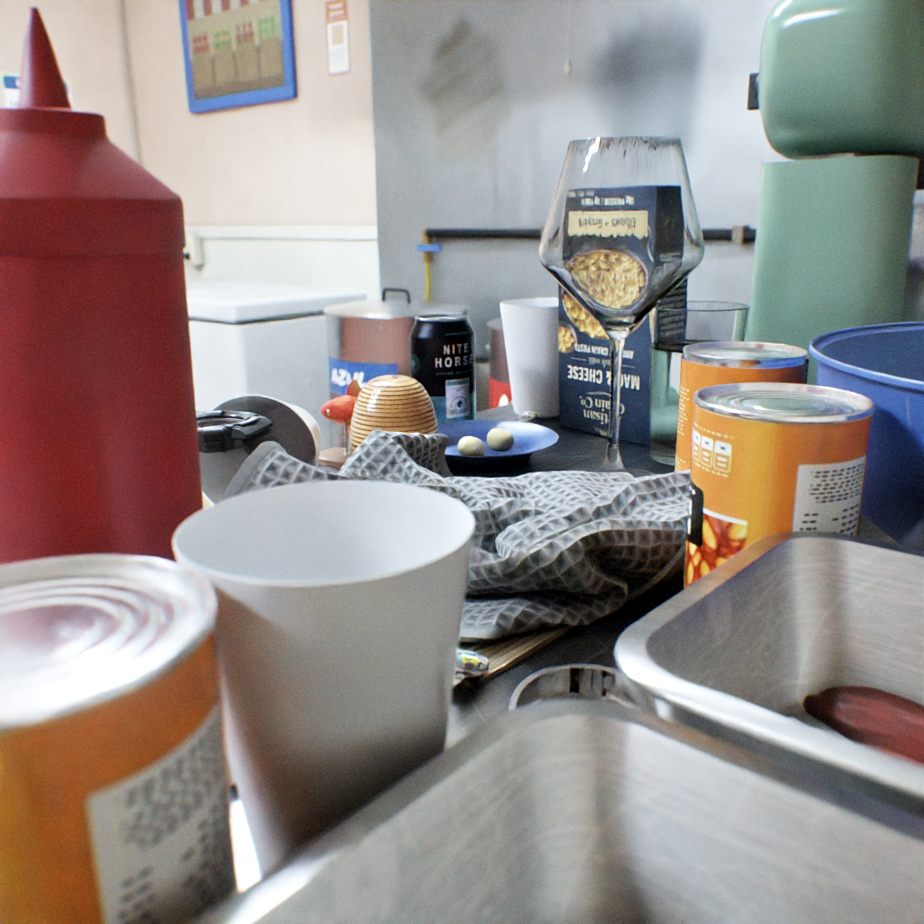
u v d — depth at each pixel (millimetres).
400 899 187
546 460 695
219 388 2482
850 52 624
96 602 195
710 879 207
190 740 174
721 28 1927
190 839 177
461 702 351
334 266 2938
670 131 2053
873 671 335
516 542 437
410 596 210
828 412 368
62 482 277
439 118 2496
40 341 264
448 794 199
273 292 2659
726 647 303
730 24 1912
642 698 339
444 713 240
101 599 196
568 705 228
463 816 202
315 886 170
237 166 3167
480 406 2641
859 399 385
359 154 2751
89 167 266
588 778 224
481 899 207
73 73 3329
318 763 219
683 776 210
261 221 3143
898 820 184
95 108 3413
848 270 670
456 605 229
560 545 395
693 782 209
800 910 193
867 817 185
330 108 2793
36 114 265
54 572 213
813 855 191
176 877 174
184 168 3385
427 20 2451
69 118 270
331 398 2354
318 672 208
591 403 767
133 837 164
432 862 195
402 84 2560
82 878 159
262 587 200
